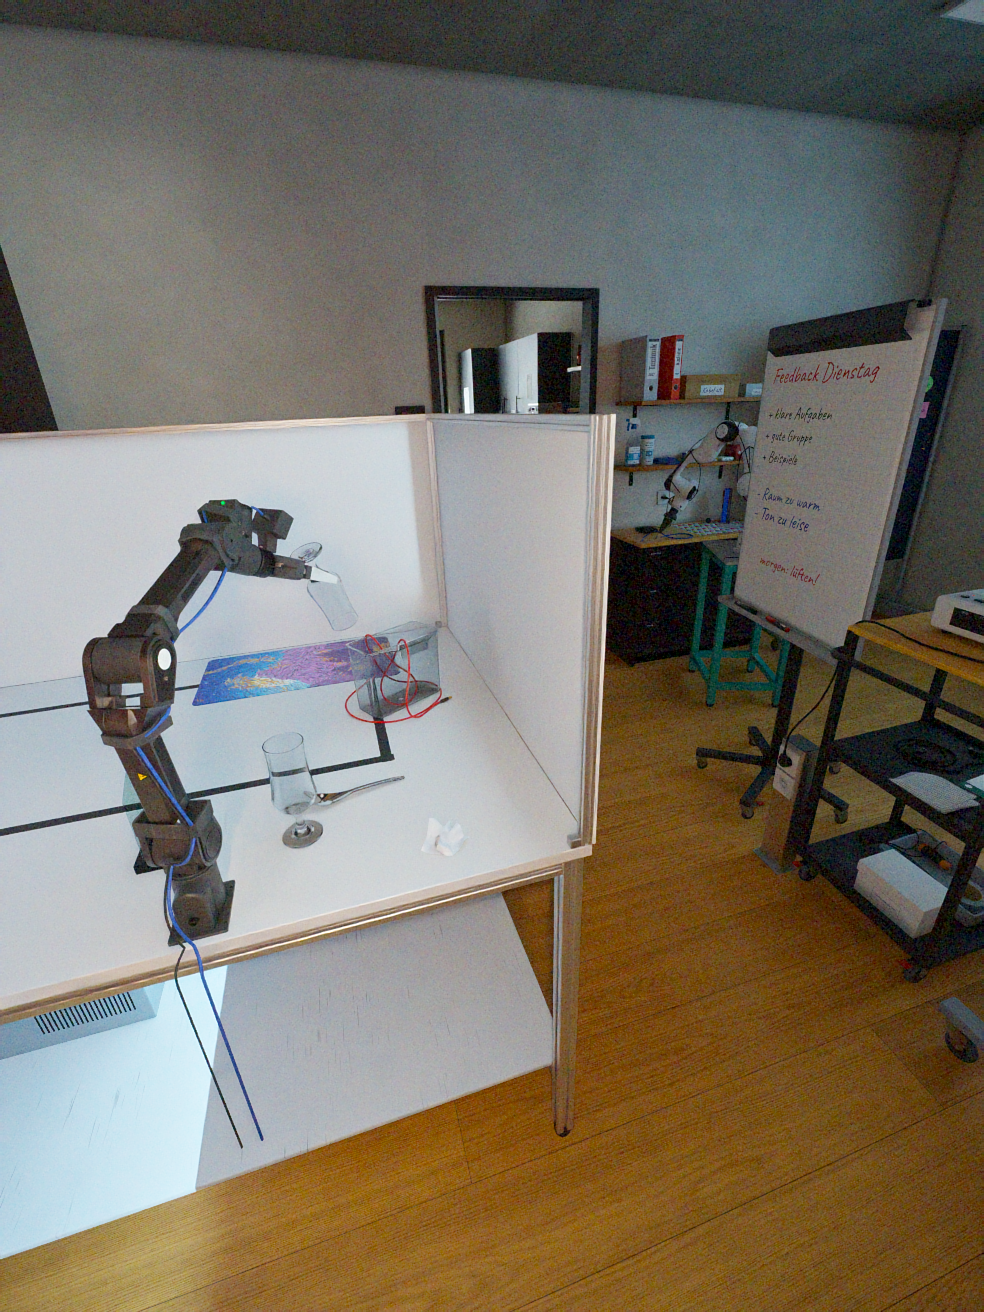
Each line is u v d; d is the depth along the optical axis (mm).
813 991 1595
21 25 2103
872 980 1617
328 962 1481
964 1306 1026
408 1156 1275
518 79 2604
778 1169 1227
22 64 2141
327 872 909
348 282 2715
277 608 1741
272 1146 1109
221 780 1150
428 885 877
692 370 3376
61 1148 1115
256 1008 1372
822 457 1865
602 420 681
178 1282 1096
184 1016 1359
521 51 2412
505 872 910
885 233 3399
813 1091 1364
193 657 1721
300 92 2405
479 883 903
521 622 1134
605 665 3625
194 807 807
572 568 856
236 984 1432
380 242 2691
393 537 1764
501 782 1110
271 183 2492
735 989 1610
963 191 3351
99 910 853
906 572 4056
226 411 2771
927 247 3512
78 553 1528
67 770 1202
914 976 1580
